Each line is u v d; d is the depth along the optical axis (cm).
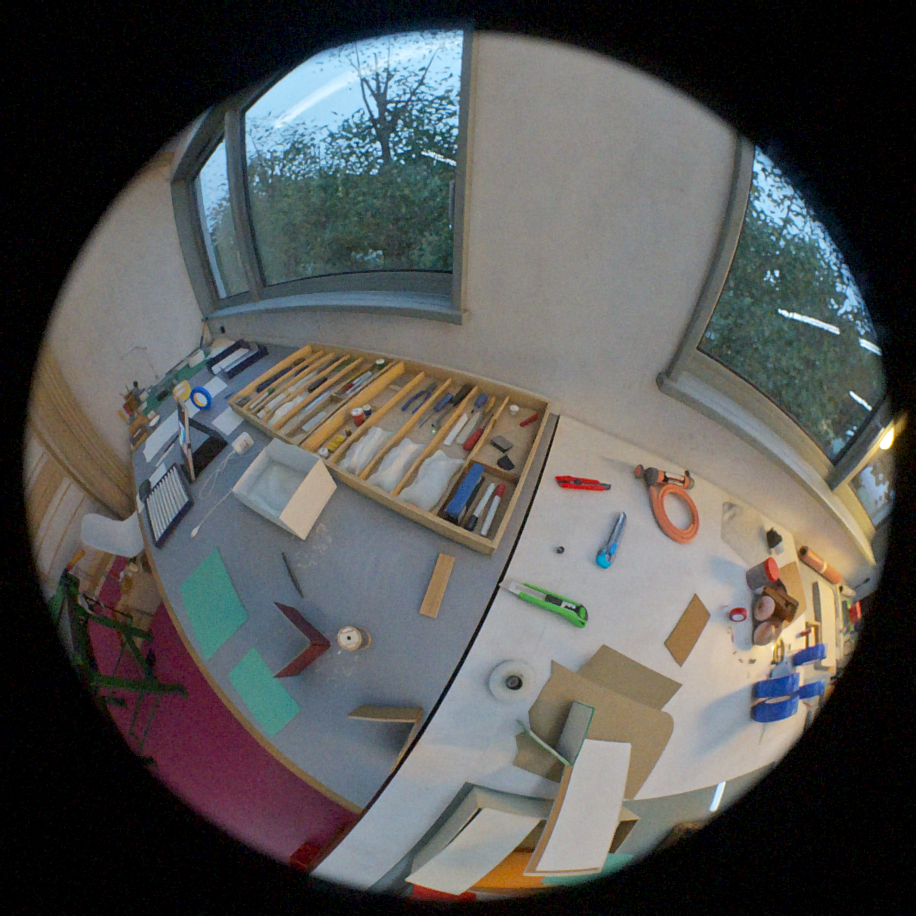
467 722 28.0
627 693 28.0
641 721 23.5
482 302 62.3
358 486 54.0
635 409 62.8
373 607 40.7
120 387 78.1
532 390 76.6
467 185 35.8
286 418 70.8
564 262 44.7
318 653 32.3
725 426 43.3
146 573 72.3
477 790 18.0
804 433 33.4
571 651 35.7
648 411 60.8
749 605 33.1
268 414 70.5
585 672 32.2
